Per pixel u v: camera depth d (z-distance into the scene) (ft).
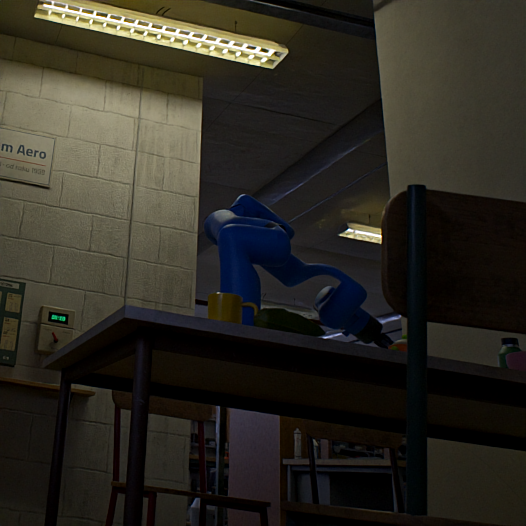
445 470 8.199
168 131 15.642
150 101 15.873
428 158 9.632
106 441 12.774
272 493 18.153
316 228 24.107
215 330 4.140
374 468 14.574
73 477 12.429
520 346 7.501
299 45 14.783
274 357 4.319
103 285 13.953
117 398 7.462
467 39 9.298
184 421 13.164
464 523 2.469
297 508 3.310
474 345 8.151
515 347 6.576
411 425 2.597
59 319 13.139
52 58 15.869
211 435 45.848
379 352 4.267
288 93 16.531
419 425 2.582
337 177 20.314
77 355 5.532
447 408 5.630
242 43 14.147
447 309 2.784
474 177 8.689
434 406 5.616
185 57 15.712
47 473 12.380
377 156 18.850
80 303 13.724
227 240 5.525
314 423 7.731
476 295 2.802
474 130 8.847
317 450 17.771
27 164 14.670
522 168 7.957
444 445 8.296
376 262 26.501
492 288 2.811
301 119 17.609
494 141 8.469
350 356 4.266
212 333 4.166
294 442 17.953
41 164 14.727
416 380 2.629
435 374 4.446
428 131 9.742
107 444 12.756
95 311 13.713
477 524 2.469
